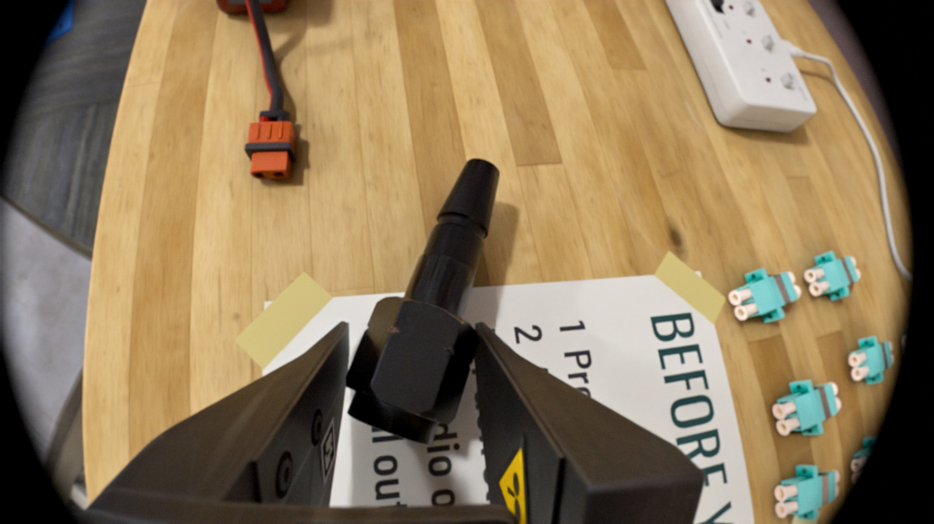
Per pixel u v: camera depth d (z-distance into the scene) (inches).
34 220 16.12
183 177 5.68
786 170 7.49
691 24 7.85
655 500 2.20
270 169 5.57
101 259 5.12
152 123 5.90
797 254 6.83
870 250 7.23
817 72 8.95
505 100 6.96
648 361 5.73
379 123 6.44
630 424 2.80
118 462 4.35
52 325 7.89
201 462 2.17
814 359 6.16
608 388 5.52
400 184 6.13
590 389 5.48
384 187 6.08
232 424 2.60
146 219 5.40
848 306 6.65
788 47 8.10
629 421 2.84
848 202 7.55
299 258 5.54
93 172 39.50
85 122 41.25
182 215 5.49
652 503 2.20
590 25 7.97
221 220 5.55
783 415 5.41
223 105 6.17
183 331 5.00
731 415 5.63
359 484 4.71
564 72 7.39
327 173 6.02
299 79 6.52
